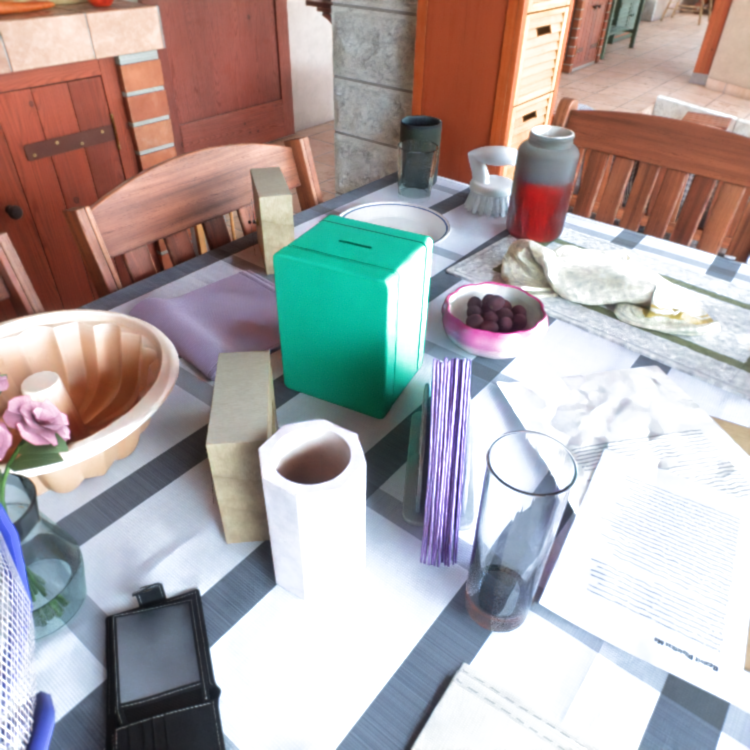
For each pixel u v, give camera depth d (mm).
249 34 3510
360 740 410
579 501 572
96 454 543
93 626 471
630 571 513
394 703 430
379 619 480
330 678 443
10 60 1311
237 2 3369
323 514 430
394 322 602
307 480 501
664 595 497
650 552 529
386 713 424
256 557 523
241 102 3653
